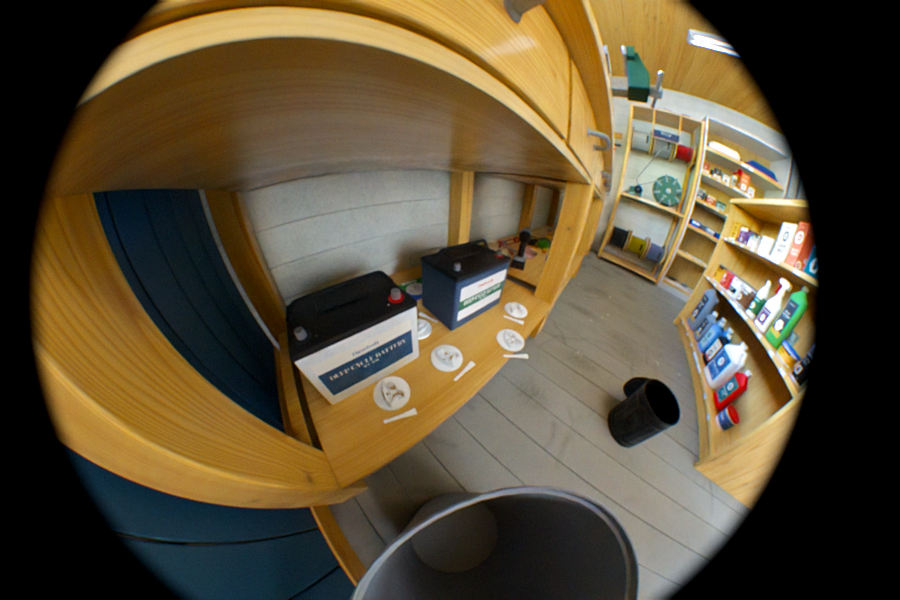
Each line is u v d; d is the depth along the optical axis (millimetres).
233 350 321
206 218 314
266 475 96
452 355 482
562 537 82
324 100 67
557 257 579
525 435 437
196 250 256
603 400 467
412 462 400
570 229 503
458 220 908
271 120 69
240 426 109
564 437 401
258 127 70
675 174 729
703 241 668
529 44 53
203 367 191
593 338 739
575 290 1130
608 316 867
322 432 298
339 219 620
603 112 173
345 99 72
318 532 165
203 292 263
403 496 318
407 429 320
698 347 386
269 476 99
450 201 897
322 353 278
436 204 872
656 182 904
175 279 172
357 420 330
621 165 1253
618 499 170
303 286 641
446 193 876
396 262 886
